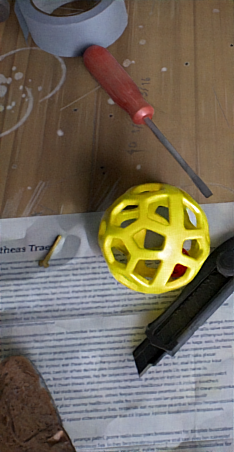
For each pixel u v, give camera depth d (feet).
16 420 1.546
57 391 1.623
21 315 1.740
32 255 1.840
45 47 2.269
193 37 2.303
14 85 2.212
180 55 2.257
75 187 1.968
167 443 1.543
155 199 1.588
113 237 1.735
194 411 1.582
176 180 1.967
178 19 2.358
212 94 2.151
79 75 2.225
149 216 1.796
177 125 2.085
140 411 1.587
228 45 2.274
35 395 1.576
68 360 1.666
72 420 1.582
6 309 1.752
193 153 2.020
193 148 2.031
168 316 1.686
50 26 2.159
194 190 1.944
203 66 2.223
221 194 1.932
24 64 2.265
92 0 2.435
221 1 2.401
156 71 2.220
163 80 2.195
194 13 2.372
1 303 1.762
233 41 2.283
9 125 2.115
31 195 1.959
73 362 1.662
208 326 1.700
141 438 1.552
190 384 1.618
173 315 1.691
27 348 1.688
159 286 1.601
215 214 1.889
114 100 2.076
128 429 1.565
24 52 2.298
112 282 1.782
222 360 1.649
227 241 1.789
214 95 2.148
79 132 2.086
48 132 2.092
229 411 1.578
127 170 1.995
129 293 1.762
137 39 2.310
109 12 2.204
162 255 1.546
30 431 1.528
